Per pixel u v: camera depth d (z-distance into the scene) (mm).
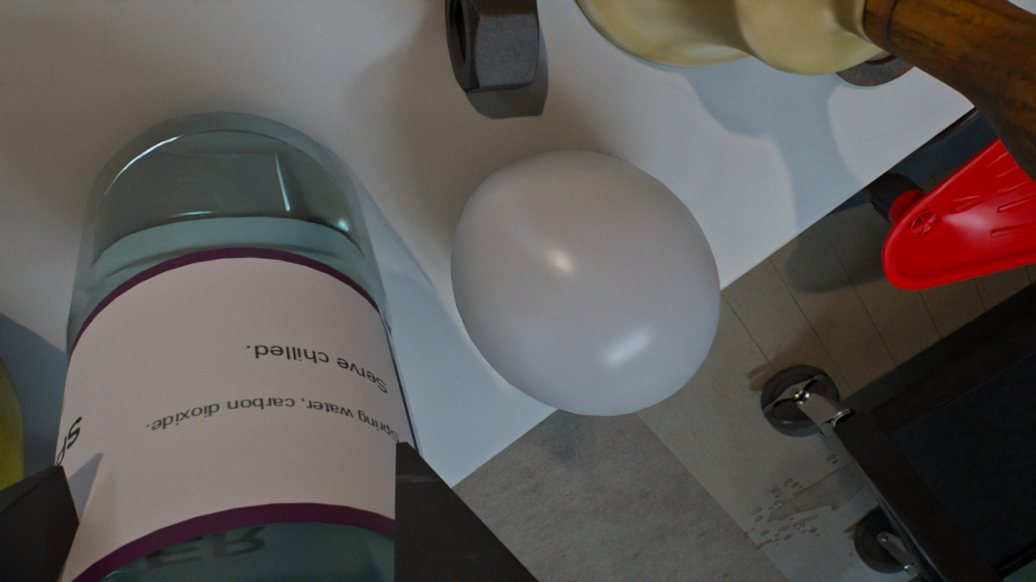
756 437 1582
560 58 234
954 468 1435
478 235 210
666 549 1705
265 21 209
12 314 234
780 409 1463
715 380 1469
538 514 1546
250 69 214
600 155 223
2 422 206
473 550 96
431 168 242
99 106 210
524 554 1599
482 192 214
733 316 1394
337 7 211
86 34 200
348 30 215
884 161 283
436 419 296
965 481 1466
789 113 263
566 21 228
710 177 269
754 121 261
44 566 121
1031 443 1455
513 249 205
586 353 209
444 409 295
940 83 272
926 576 1602
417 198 246
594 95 242
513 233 205
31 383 248
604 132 250
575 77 238
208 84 214
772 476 1661
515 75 202
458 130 238
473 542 98
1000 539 1610
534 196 206
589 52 235
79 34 200
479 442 308
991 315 1559
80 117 210
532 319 207
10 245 223
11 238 222
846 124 271
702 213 276
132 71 207
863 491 1767
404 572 93
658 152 259
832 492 1741
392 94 227
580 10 228
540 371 215
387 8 214
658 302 208
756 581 1854
